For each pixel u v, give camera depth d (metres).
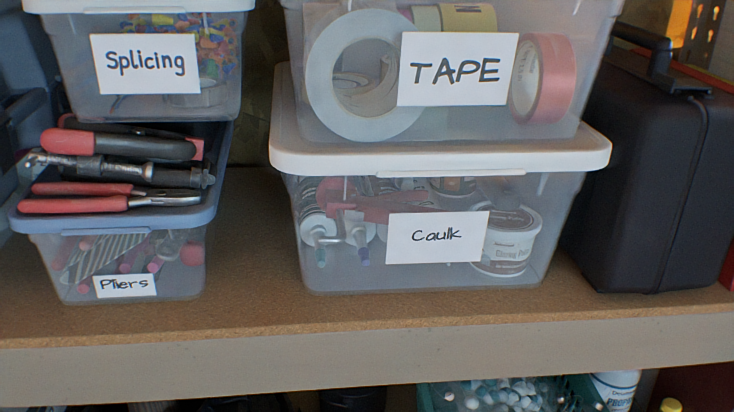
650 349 0.712
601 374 1.105
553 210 0.781
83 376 0.625
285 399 1.106
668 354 0.720
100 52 0.529
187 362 0.633
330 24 0.535
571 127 0.649
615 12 0.571
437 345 0.667
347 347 0.652
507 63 0.561
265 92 0.988
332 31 0.538
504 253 0.669
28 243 0.761
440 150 0.593
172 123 0.708
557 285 0.716
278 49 0.958
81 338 0.602
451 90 0.568
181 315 0.637
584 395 0.987
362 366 0.668
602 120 0.655
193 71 0.552
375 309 0.658
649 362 0.723
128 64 0.539
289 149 0.565
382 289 0.694
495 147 0.605
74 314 0.633
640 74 0.689
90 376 0.626
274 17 0.934
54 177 0.660
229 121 0.848
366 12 0.534
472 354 0.680
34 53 0.696
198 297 0.668
